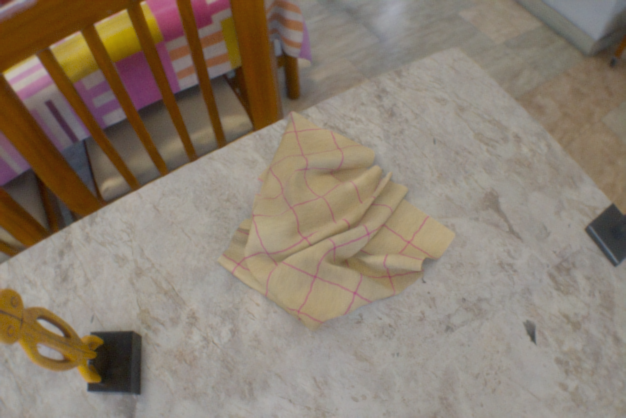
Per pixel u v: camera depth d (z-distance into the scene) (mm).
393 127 521
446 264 425
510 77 1729
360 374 375
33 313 270
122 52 790
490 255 427
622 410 327
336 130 523
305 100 1698
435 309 402
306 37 981
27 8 452
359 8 2019
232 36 902
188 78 933
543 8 1902
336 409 359
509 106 533
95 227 470
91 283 434
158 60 661
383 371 375
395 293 405
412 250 433
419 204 463
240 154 512
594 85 1700
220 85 1070
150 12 821
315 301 396
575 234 431
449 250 433
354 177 483
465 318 395
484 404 350
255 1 622
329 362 382
